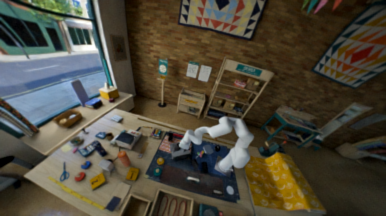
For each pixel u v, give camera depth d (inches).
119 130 42.22
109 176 27.47
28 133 41.29
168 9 74.40
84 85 135.29
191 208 23.83
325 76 73.52
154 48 96.14
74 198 21.11
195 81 108.96
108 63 84.10
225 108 111.16
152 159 34.65
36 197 36.89
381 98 72.11
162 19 79.64
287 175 32.09
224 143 47.79
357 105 79.29
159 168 32.01
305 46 67.43
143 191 26.41
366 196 66.84
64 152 29.31
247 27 69.93
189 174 32.76
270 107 107.58
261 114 115.68
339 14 51.30
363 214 55.40
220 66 94.01
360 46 56.40
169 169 32.93
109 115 48.50
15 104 78.06
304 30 61.71
